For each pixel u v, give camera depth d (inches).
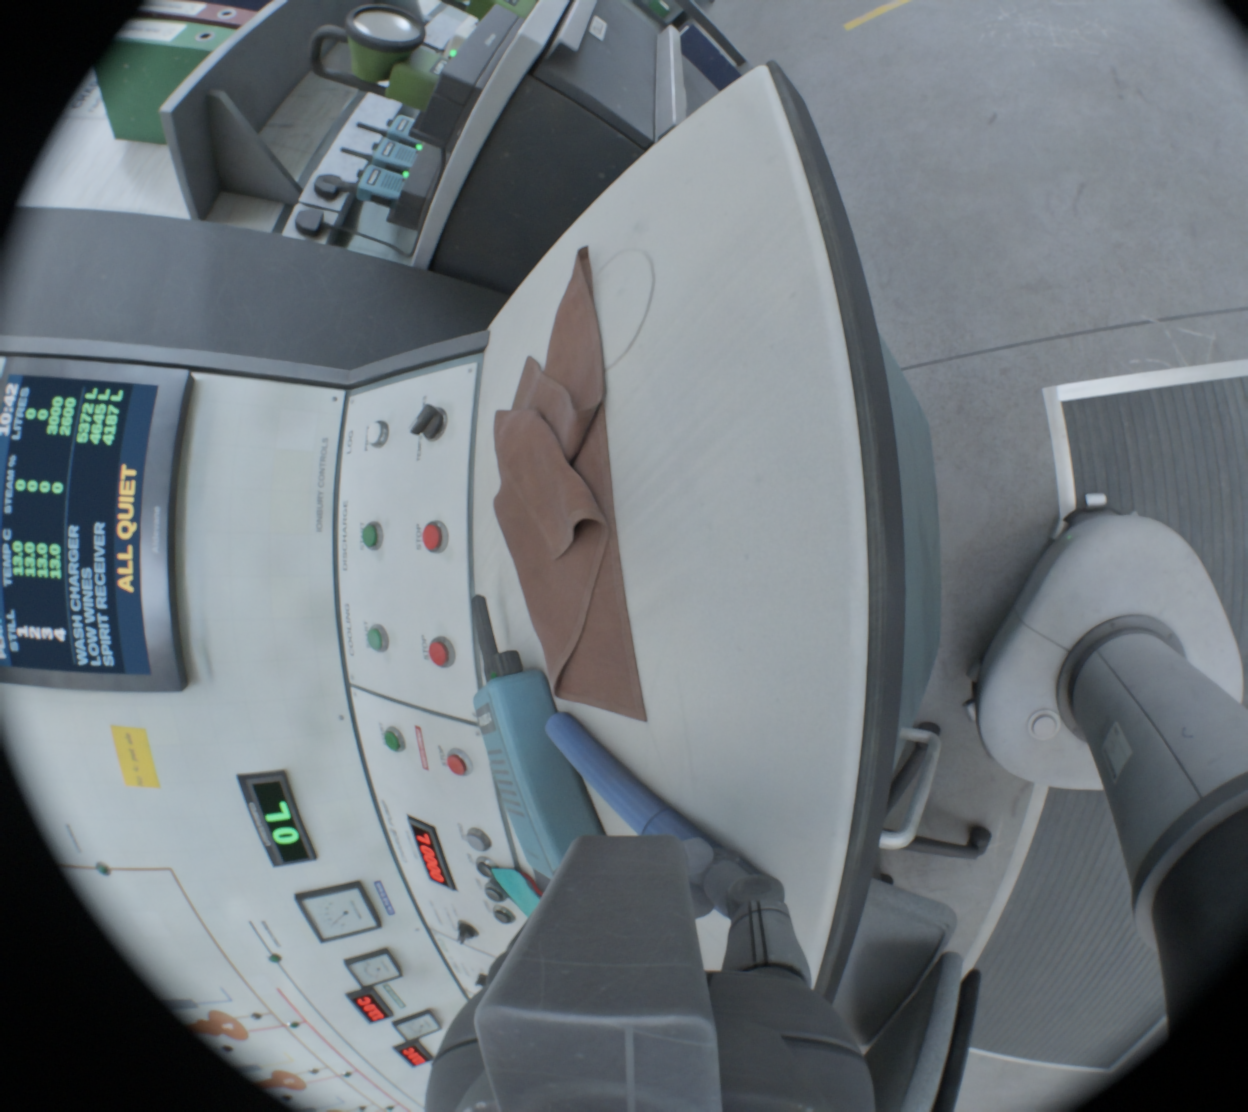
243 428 9.54
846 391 3.38
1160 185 9.84
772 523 3.86
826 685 3.29
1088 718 8.73
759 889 2.24
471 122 10.80
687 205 5.05
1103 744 6.85
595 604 6.02
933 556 18.17
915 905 9.76
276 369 10.43
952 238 24.12
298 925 5.57
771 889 2.23
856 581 3.21
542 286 8.89
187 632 6.84
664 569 4.97
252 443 9.87
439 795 10.90
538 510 7.03
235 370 8.98
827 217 3.51
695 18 26.28
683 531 4.76
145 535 5.61
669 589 4.89
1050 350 19.49
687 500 4.74
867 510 3.24
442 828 10.76
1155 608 9.19
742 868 2.73
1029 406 20.95
